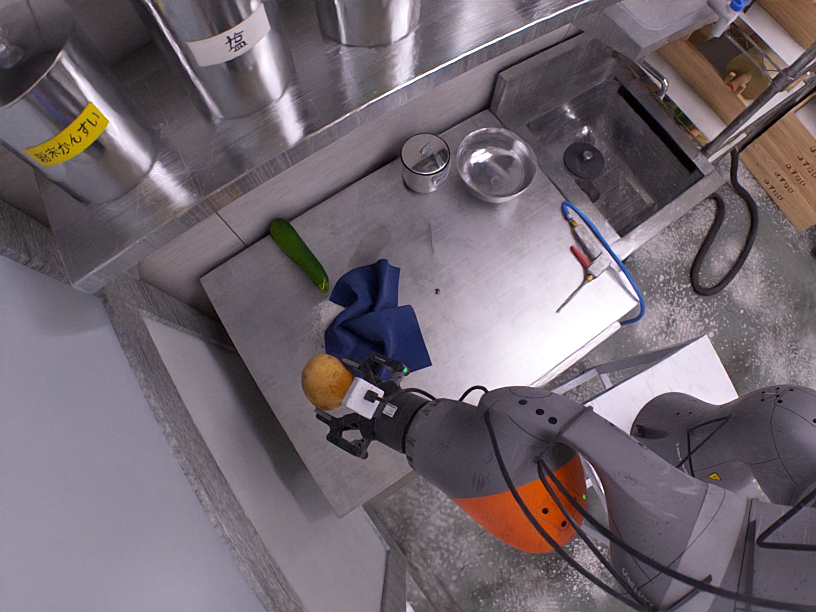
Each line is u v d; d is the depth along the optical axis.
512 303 0.926
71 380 0.443
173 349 0.788
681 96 1.070
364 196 0.981
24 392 0.358
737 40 1.137
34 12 0.258
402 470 0.843
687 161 1.041
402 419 0.509
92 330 0.548
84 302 0.566
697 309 1.761
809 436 0.507
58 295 0.508
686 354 0.965
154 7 0.273
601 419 0.398
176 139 0.403
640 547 0.314
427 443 0.467
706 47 1.121
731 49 1.125
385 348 0.847
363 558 1.083
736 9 0.558
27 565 0.255
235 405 0.932
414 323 0.910
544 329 0.914
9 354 0.363
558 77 1.046
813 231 1.868
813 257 1.831
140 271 0.796
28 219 0.498
